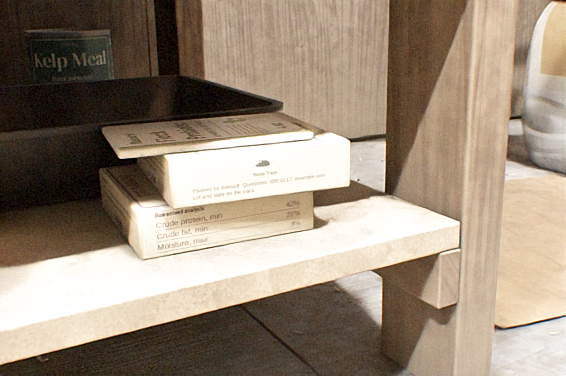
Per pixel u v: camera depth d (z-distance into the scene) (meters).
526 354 0.556
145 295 0.349
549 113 1.077
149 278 0.369
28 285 0.362
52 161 0.485
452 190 0.457
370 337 0.588
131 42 1.083
